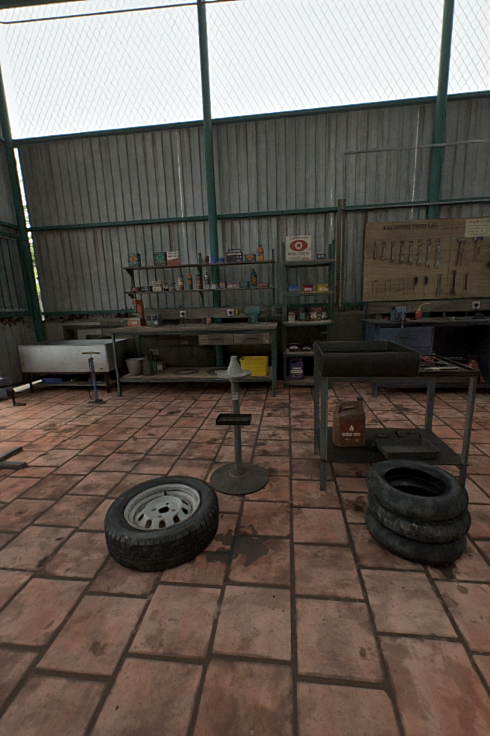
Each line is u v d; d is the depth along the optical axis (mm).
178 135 4154
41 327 4761
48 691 941
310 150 4018
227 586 1271
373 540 1486
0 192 4248
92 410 3514
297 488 1921
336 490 1890
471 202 3904
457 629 1080
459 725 836
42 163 4432
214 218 4143
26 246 4514
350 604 1178
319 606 1174
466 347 4041
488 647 1019
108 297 4704
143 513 1534
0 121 4195
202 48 3762
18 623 1149
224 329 3673
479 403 3325
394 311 3486
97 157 4324
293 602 1196
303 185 4107
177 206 4351
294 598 1212
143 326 4036
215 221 4158
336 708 880
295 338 4438
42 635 1103
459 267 3871
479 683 926
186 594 1242
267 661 1003
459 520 1329
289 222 4227
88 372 4187
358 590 1234
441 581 1261
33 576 1352
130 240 4495
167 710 888
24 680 973
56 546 1516
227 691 926
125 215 4454
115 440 2706
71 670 994
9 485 2060
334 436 2012
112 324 4700
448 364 1881
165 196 4322
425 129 3830
